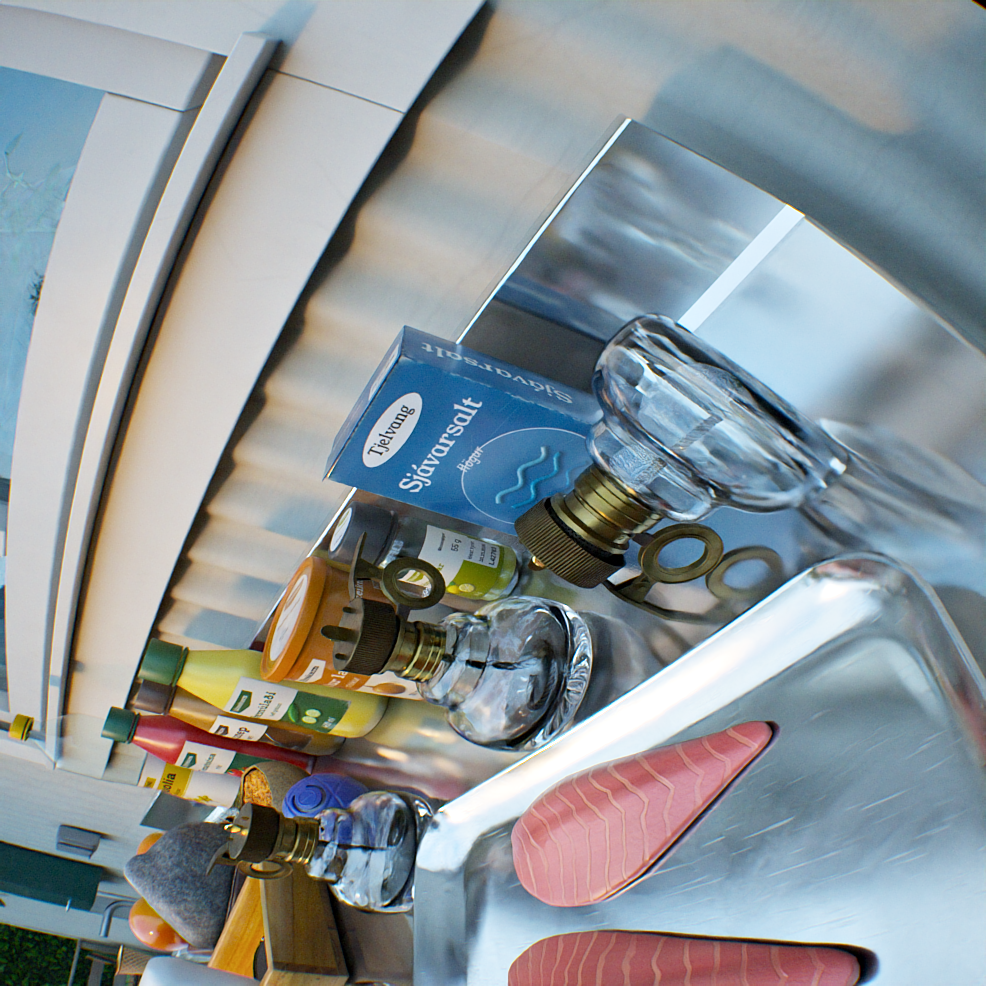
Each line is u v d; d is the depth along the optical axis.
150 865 0.644
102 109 0.324
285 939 0.397
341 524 0.421
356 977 0.377
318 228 0.361
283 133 0.318
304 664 0.434
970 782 0.142
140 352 0.416
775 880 0.176
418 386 0.306
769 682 0.220
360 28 0.276
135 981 4.136
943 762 0.152
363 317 0.428
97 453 0.450
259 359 0.427
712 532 0.267
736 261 0.345
